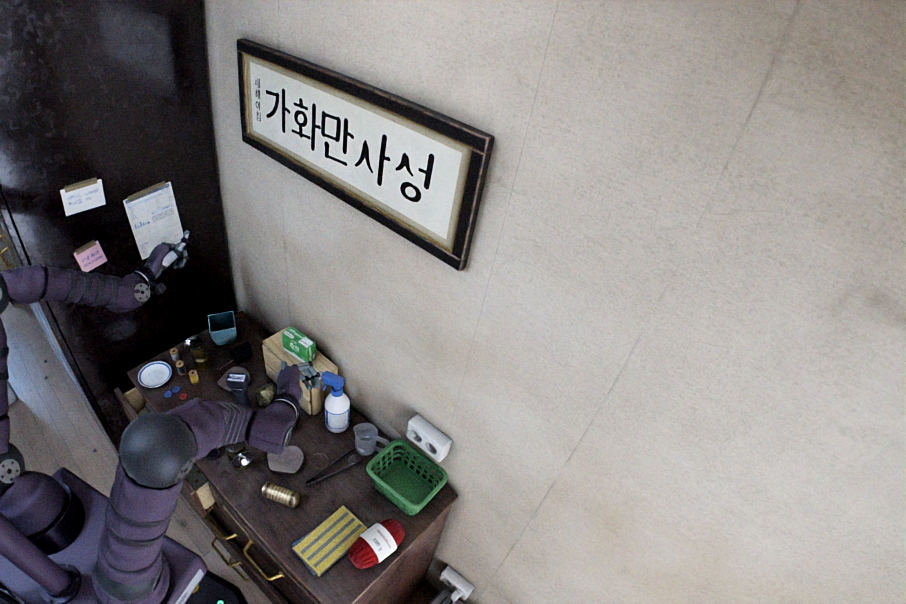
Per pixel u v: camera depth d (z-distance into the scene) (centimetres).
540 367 93.3
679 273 67.4
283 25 96.9
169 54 111.8
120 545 61.4
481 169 79.4
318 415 146.1
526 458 108.2
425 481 132.8
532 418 101.1
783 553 73.9
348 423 143.2
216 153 139.8
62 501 88.3
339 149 100.7
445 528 150.3
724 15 49.2
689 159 59.7
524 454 108.1
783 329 60.4
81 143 105.6
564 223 76.4
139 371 146.3
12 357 231.0
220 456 129.8
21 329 246.7
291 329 141.5
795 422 64.2
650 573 98.4
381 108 87.5
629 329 76.9
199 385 146.8
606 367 83.2
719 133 55.8
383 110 87.4
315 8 89.0
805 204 52.5
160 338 156.3
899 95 40.9
